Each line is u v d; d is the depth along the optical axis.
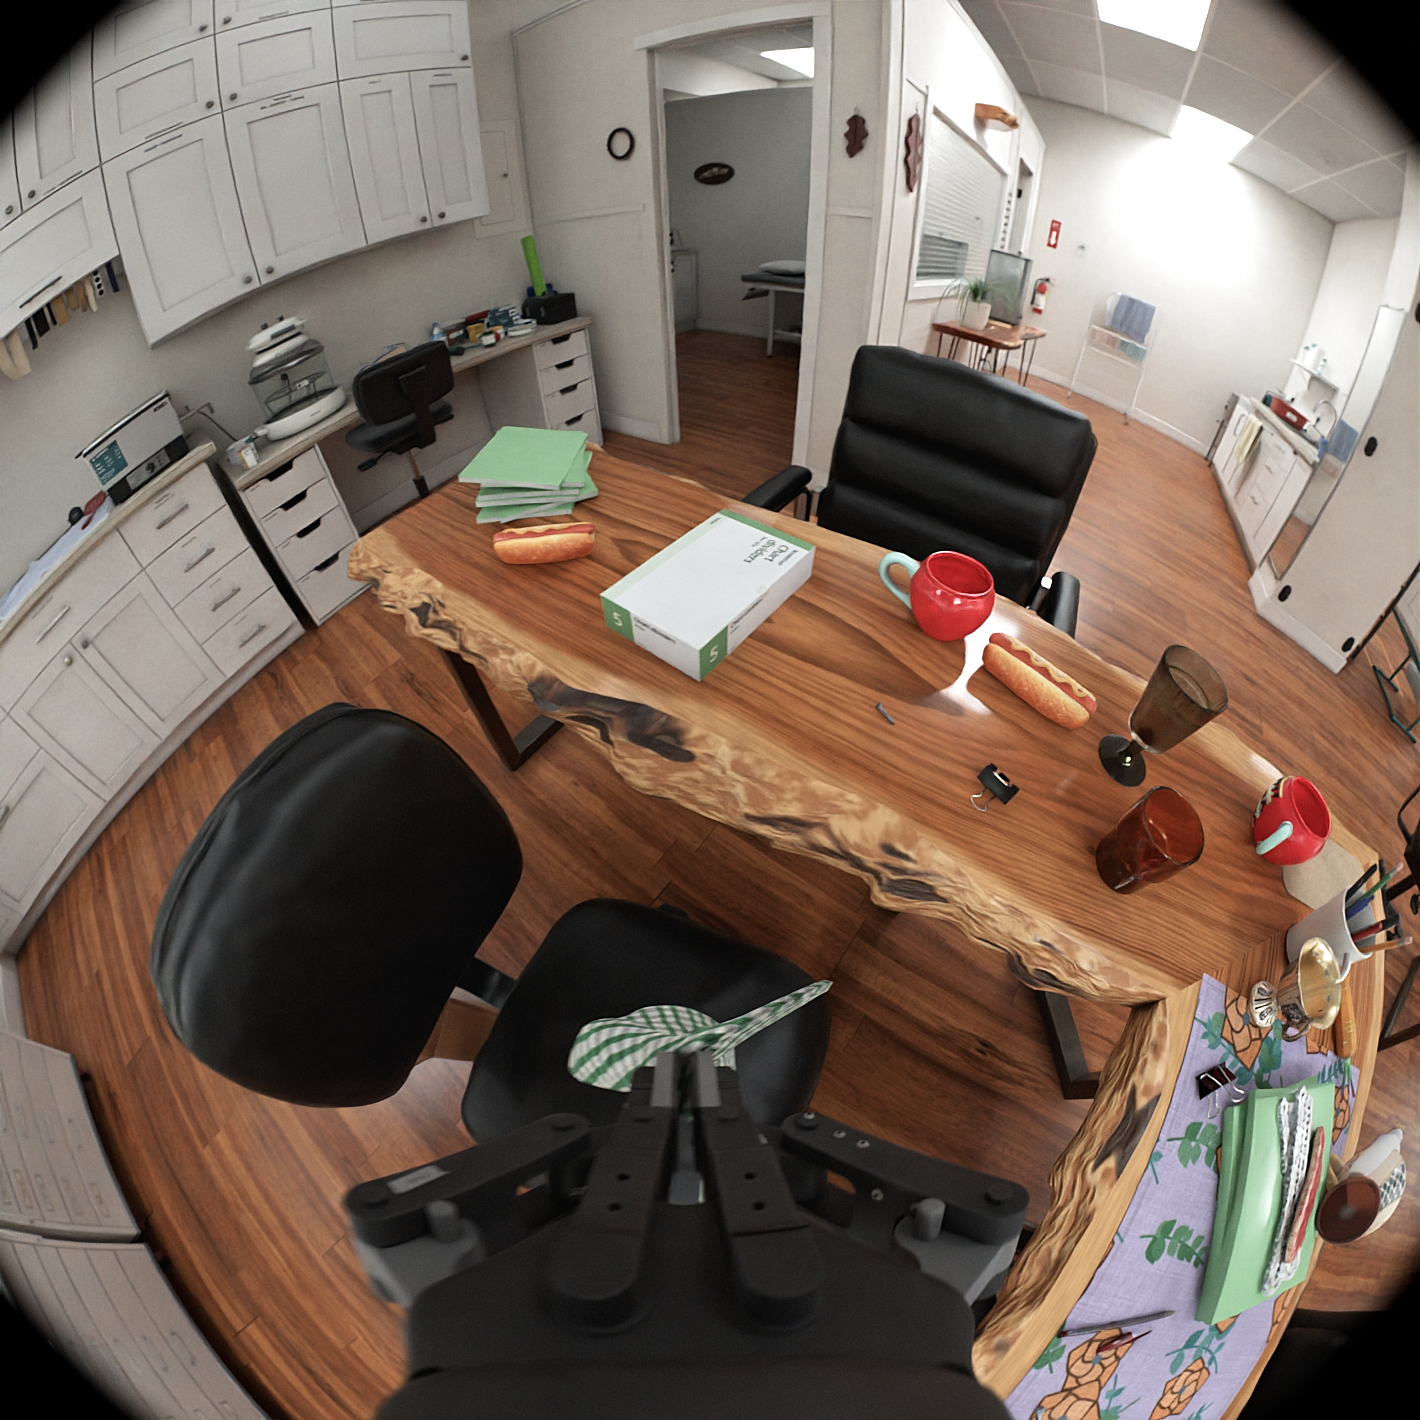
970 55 0.966
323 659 1.706
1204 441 3.291
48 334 0.526
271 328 1.155
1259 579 1.879
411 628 0.703
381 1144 0.772
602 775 1.382
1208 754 0.480
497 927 1.121
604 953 0.674
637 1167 0.074
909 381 0.813
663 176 1.552
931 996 0.995
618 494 0.833
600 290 2.150
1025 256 3.282
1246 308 2.135
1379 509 0.981
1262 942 0.325
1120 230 2.527
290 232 0.994
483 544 0.759
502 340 1.921
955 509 0.904
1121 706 0.533
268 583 1.519
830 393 1.910
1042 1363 0.131
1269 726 1.385
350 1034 0.363
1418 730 1.257
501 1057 0.577
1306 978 0.248
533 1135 0.087
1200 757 0.478
